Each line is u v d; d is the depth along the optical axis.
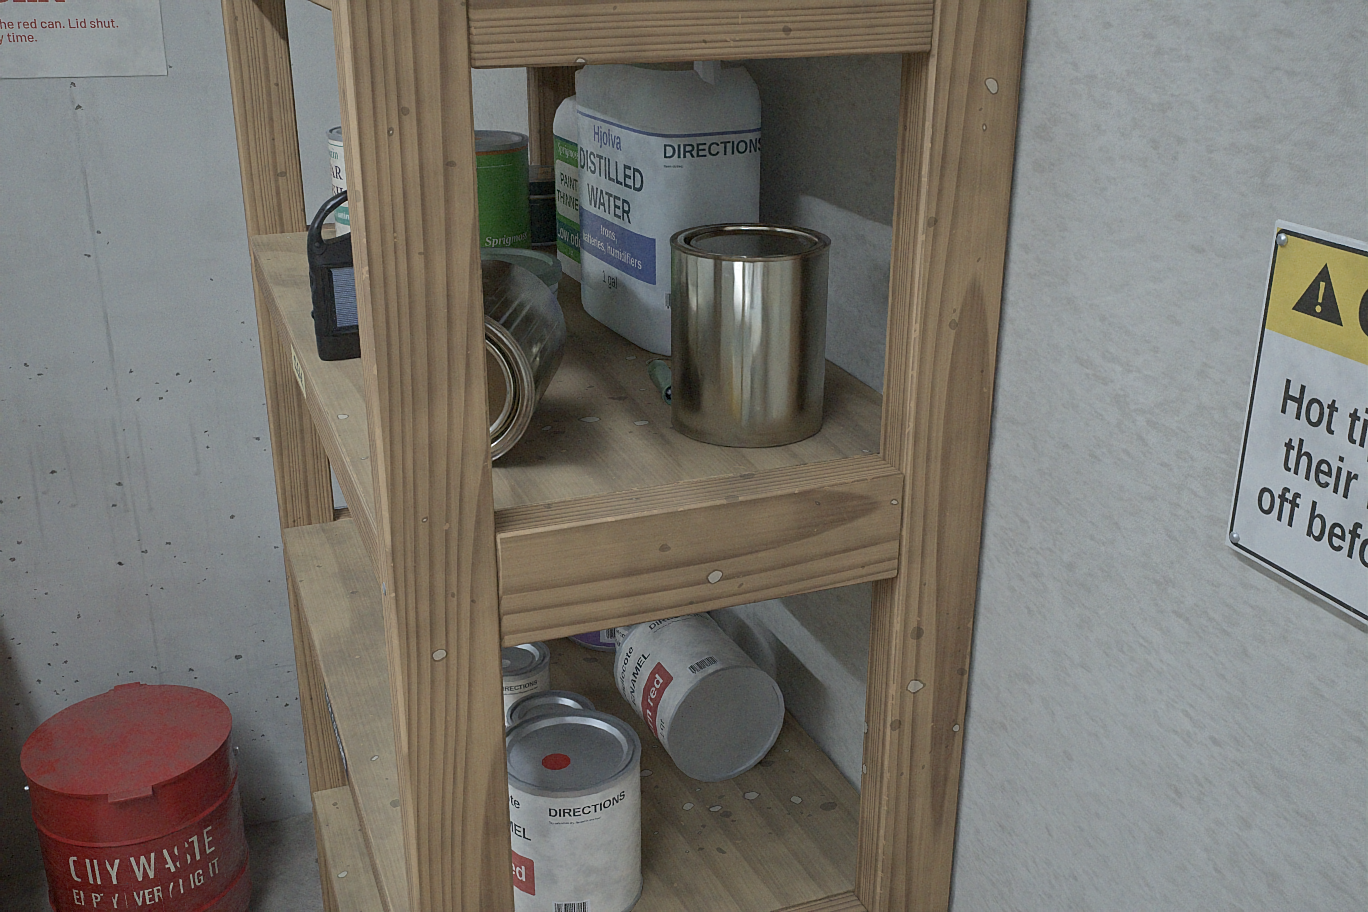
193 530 2.340
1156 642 0.793
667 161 1.072
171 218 2.159
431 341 0.756
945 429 0.902
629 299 1.151
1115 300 0.787
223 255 2.206
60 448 2.216
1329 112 0.629
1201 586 0.751
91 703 2.225
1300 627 0.687
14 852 2.418
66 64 2.033
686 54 0.754
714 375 0.930
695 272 0.913
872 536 0.910
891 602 0.945
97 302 2.162
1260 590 0.709
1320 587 0.660
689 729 1.168
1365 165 0.614
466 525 0.801
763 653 1.358
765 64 1.180
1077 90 0.795
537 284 0.981
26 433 2.189
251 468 2.340
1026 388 0.881
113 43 2.046
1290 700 0.700
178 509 2.318
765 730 1.204
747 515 0.869
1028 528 0.899
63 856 2.075
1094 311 0.807
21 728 2.348
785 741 1.255
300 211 1.566
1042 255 0.847
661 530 0.850
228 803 2.180
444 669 0.828
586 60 0.735
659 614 0.870
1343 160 0.625
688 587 0.871
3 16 1.984
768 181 1.205
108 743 2.108
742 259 0.894
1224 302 0.707
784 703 1.325
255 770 2.533
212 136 2.141
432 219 0.734
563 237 1.372
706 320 0.919
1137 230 0.762
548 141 1.643
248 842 2.521
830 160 1.092
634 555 0.849
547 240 1.508
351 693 1.330
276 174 1.544
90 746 2.103
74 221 2.110
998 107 0.835
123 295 2.172
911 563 0.930
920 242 0.850
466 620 0.822
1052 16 0.808
